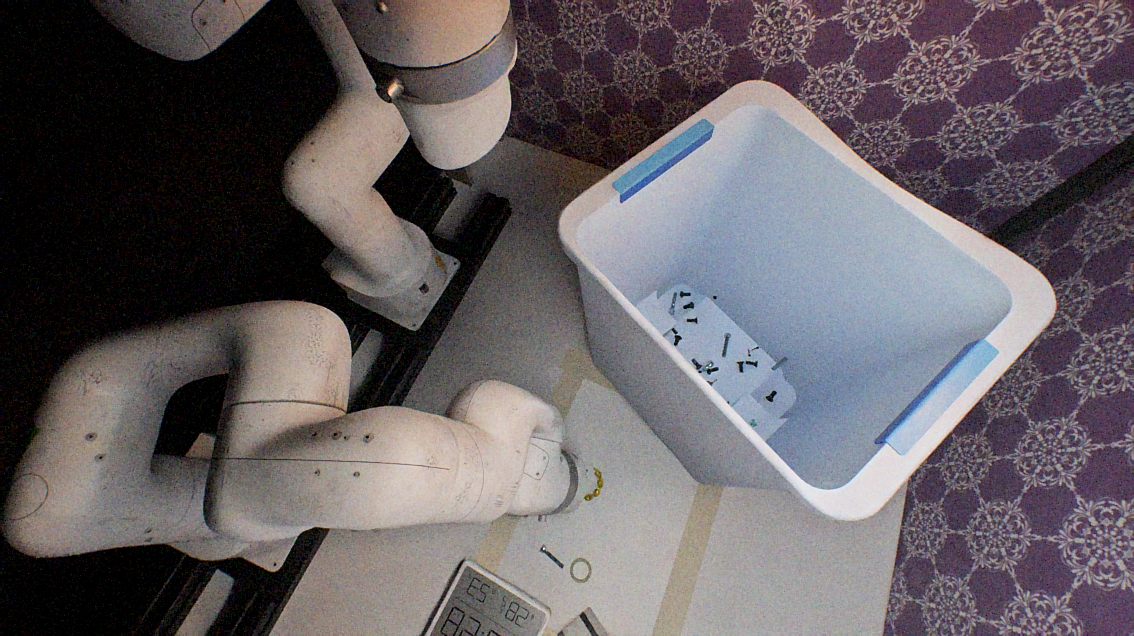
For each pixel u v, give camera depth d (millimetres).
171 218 1928
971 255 381
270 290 1781
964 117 516
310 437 291
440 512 324
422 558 611
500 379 701
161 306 1771
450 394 695
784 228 520
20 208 1975
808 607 576
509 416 406
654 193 462
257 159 2034
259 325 335
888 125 560
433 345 716
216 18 311
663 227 541
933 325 439
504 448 395
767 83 461
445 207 814
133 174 2025
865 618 569
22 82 2273
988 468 505
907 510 606
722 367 677
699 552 603
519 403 422
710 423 400
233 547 513
